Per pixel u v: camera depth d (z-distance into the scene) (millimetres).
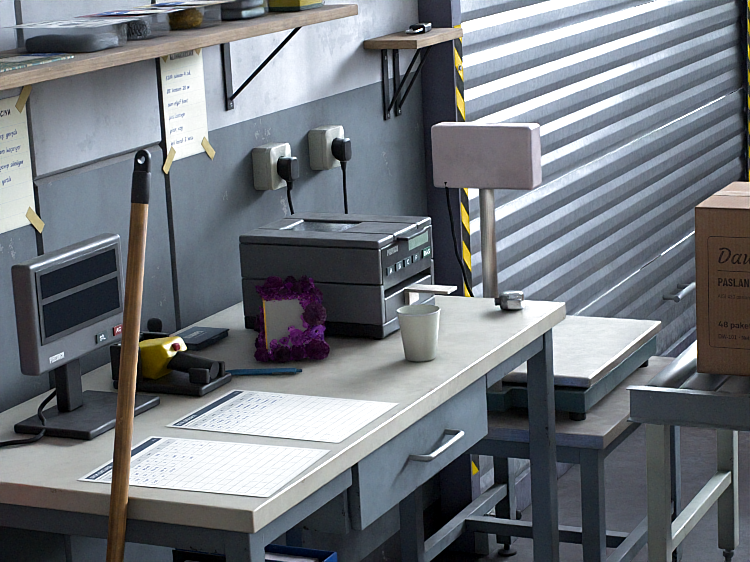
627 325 4276
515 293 3462
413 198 4403
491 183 3800
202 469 2632
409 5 4330
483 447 3958
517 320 3385
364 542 4254
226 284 3634
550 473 3534
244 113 3664
